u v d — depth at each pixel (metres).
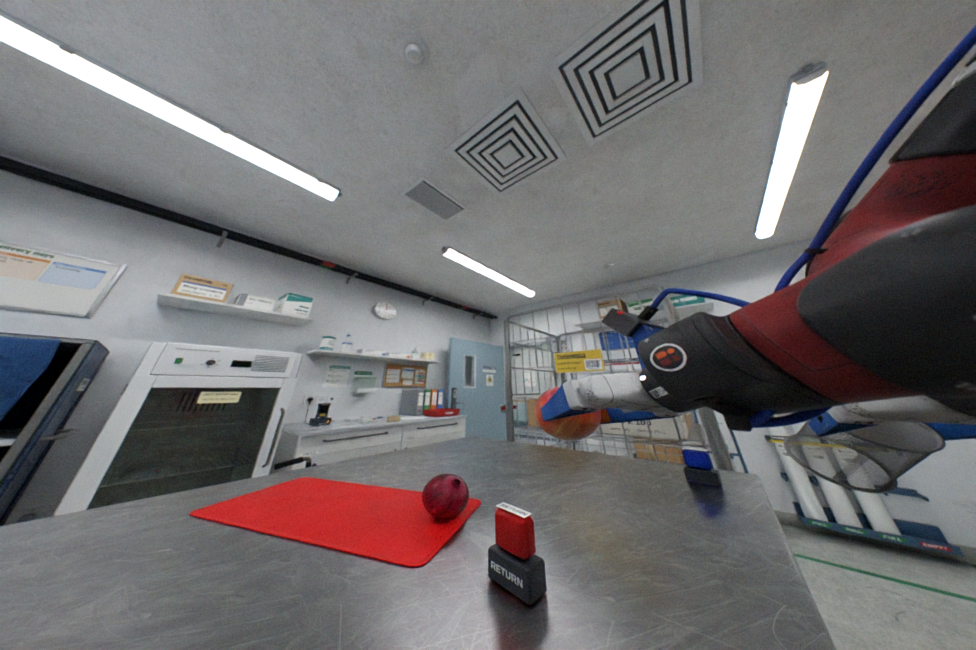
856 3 0.879
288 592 0.268
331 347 2.239
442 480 0.435
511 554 0.282
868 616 1.112
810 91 1.076
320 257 2.528
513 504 0.469
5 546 0.351
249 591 0.269
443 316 3.589
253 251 2.154
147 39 0.957
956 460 1.562
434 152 1.420
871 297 0.114
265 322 2.078
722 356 0.141
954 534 1.496
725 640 0.214
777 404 0.150
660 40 0.959
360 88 1.117
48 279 1.411
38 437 1.006
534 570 0.261
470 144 1.363
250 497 0.504
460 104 1.182
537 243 2.311
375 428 1.892
